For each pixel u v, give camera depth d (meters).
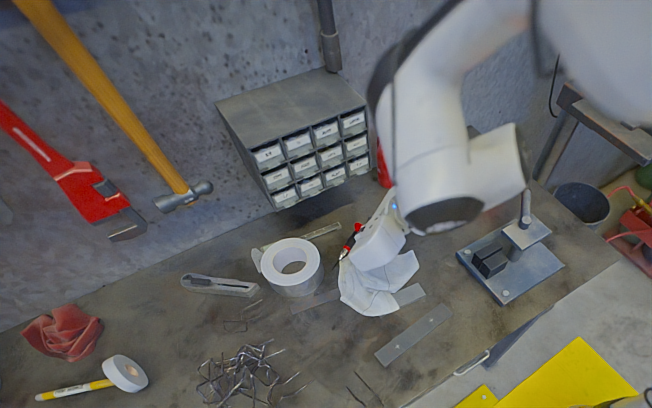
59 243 0.580
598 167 1.791
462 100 0.855
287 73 0.575
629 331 1.668
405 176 0.321
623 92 0.169
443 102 0.298
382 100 0.307
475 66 0.793
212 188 0.604
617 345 1.634
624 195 2.067
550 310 1.707
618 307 1.725
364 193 0.818
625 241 1.886
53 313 0.595
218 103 0.545
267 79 0.565
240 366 0.614
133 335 0.644
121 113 0.449
